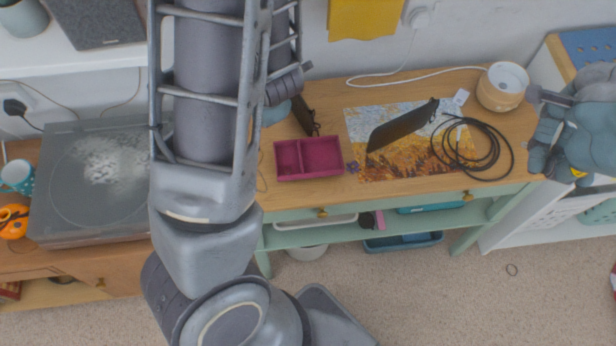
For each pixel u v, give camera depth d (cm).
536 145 67.1
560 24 123.3
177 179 39.7
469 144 115.2
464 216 144.6
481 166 111.5
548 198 132.0
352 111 119.8
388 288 175.4
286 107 88.9
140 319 169.5
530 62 137.2
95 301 172.5
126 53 79.3
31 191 121.8
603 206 162.8
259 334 54.9
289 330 58.0
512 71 119.2
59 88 120.4
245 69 35.1
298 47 63.9
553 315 171.0
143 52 79.4
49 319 169.3
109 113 133.0
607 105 50.8
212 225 41.4
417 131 116.9
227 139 39.9
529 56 134.4
